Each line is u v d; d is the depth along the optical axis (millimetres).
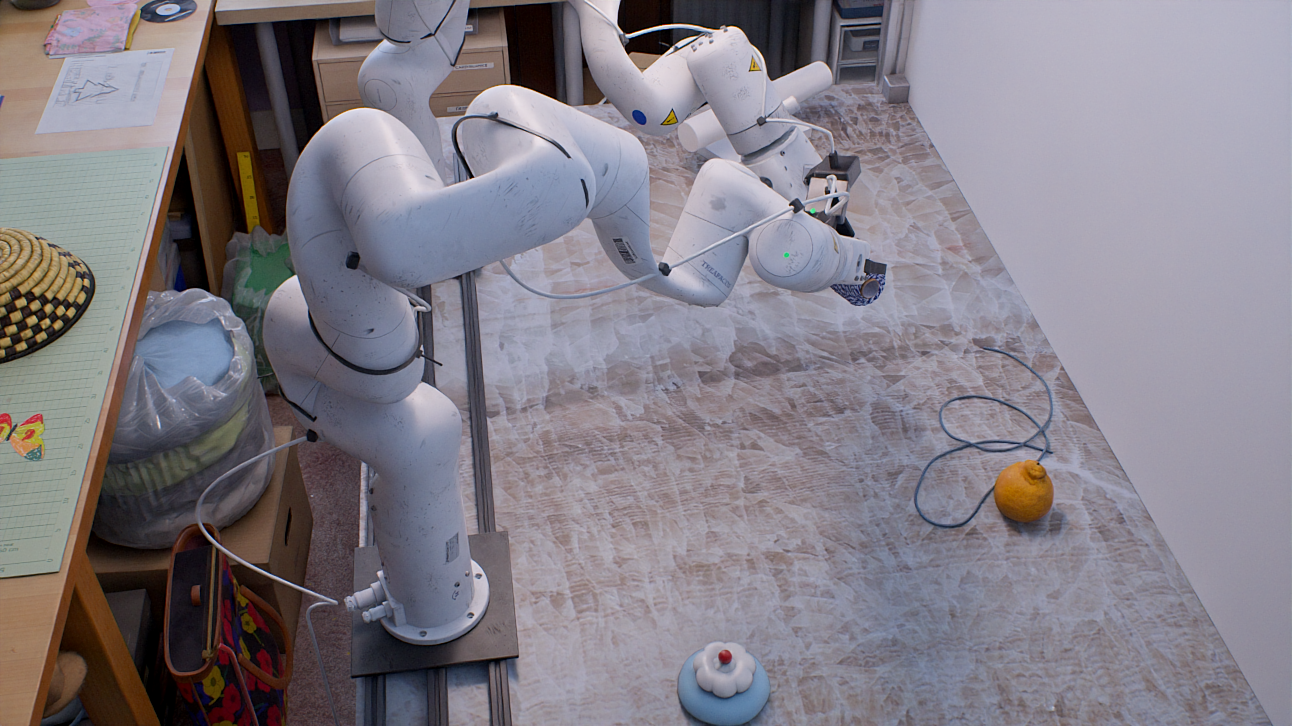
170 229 3101
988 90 1948
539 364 1800
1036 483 1534
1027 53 1798
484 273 1955
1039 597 1491
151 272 2227
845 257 1351
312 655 2424
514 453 1672
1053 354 1805
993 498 1606
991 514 1586
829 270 1278
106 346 1928
